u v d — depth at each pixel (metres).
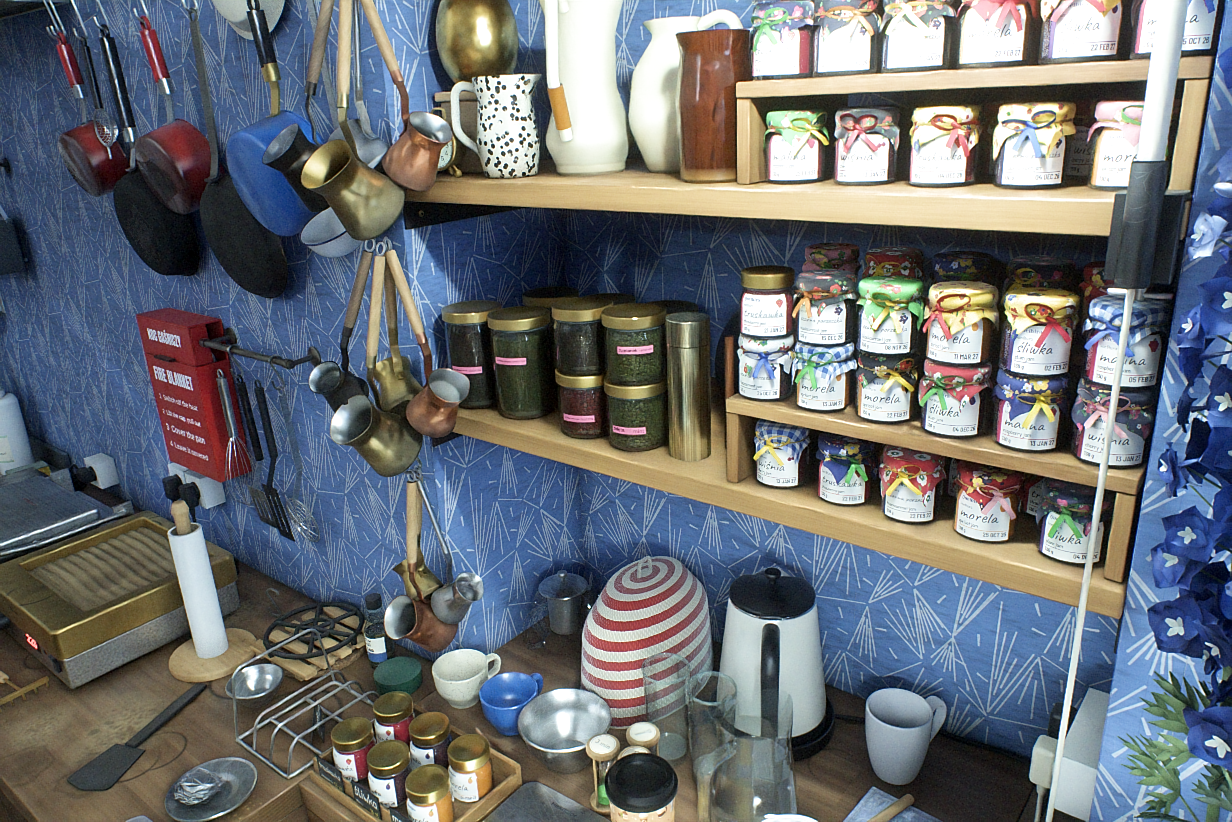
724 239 1.270
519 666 1.465
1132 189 0.626
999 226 0.721
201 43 1.281
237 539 1.843
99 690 1.461
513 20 1.155
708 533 1.451
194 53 1.295
